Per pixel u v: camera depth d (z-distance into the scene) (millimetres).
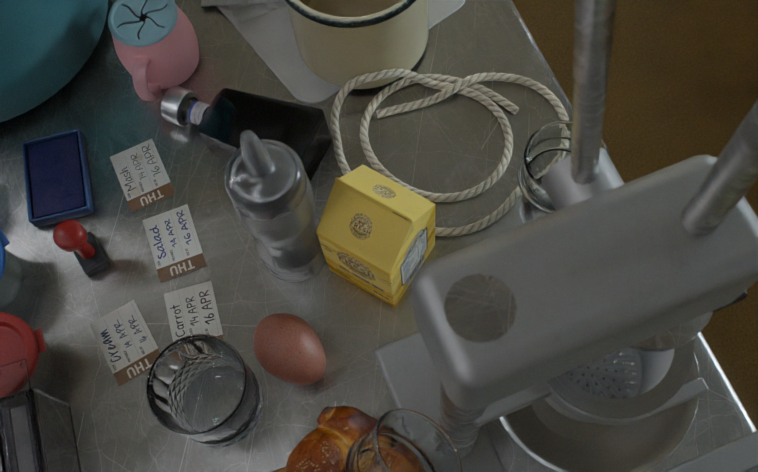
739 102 1925
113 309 856
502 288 394
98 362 836
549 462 702
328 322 839
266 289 856
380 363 806
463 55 950
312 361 779
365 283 823
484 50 952
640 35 2006
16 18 824
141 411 815
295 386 817
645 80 1959
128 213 896
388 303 840
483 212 876
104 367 833
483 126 915
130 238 885
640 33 2009
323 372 793
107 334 845
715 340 1720
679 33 2003
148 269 871
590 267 396
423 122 920
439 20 966
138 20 888
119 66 968
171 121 914
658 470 771
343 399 810
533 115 917
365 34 837
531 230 406
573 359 409
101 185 911
